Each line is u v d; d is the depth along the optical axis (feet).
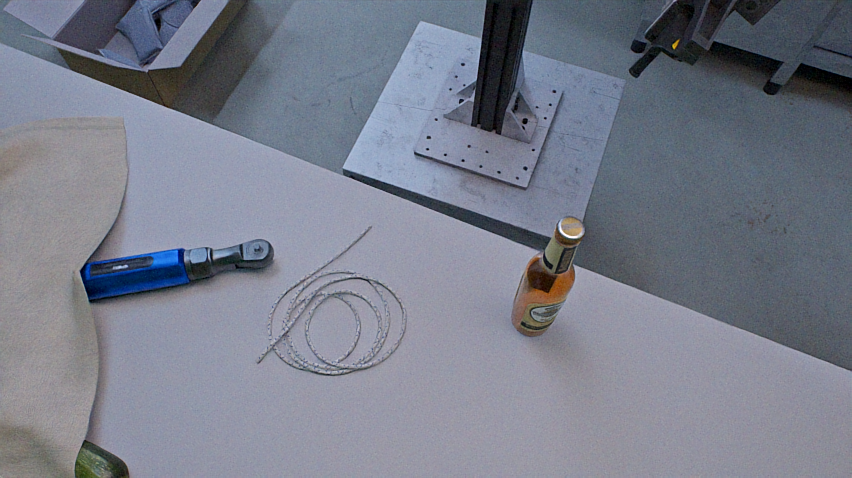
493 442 2.281
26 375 2.327
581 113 4.166
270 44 6.486
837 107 6.200
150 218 2.678
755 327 5.168
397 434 2.290
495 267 2.594
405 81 4.271
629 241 5.510
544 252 1.988
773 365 2.422
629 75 6.355
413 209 2.713
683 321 2.498
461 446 2.274
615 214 5.630
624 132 6.037
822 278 5.372
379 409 2.330
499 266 2.596
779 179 5.816
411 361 2.412
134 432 2.283
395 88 4.243
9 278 2.539
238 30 6.567
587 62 6.426
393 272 2.579
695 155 5.926
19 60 3.059
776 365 2.422
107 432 2.282
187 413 2.315
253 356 2.414
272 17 6.656
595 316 2.503
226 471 2.227
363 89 6.236
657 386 2.380
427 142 4.007
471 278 2.571
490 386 2.373
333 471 2.231
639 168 5.854
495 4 3.238
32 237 2.623
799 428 2.317
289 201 2.724
